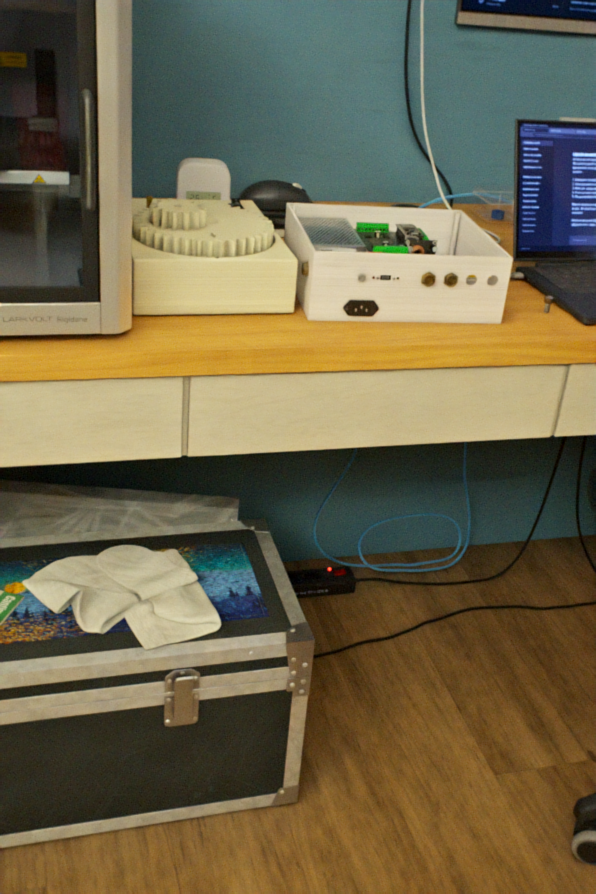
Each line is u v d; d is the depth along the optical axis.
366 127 1.776
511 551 2.303
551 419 1.383
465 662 1.946
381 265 1.282
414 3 1.698
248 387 1.231
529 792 1.672
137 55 1.617
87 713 1.395
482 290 1.326
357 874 1.499
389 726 1.775
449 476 2.197
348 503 2.156
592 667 1.969
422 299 1.315
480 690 1.880
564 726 1.817
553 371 1.346
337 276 1.277
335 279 1.279
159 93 1.654
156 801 1.515
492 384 1.328
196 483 2.028
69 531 1.734
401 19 1.704
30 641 1.388
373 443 1.321
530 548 2.321
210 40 1.636
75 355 1.143
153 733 1.449
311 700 1.814
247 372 1.213
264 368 1.217
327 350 1.229
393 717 1.796
